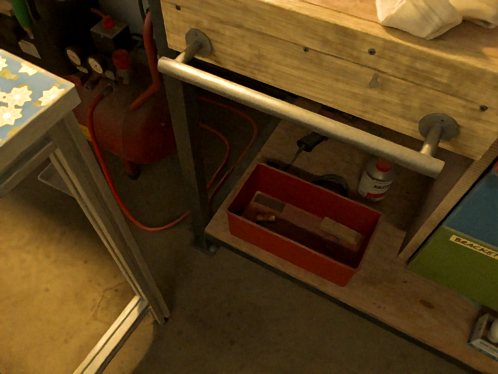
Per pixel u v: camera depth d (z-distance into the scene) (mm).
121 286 1229
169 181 1433
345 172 1242
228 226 1150
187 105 753
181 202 1385
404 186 1209
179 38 593
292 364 1099
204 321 1167
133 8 1627
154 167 1468
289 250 1023
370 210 1022
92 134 1052
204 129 1561
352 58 448
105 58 1080
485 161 514
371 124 1344
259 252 1105
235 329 1153
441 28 402
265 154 1286
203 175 973
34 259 1283
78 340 1146
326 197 1071
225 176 1422
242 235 1096
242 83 1522
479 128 459
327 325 1153
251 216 1162
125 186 1426
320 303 1187
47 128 443
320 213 1138
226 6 481
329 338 1134
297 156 1279
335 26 429
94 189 597
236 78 1518
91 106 1005
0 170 416
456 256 659
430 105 468
